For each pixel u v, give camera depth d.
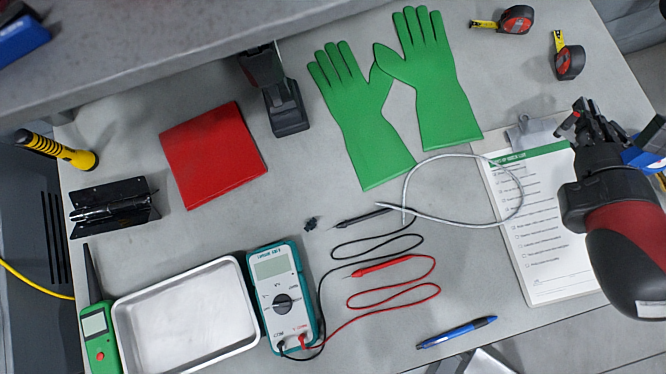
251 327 0.650
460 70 0.736
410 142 0.710
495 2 0.766
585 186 0.498
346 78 0.748
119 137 0.762
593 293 0.623
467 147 0.699
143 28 0.316
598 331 1.412
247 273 0.677
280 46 0.782
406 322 0.636
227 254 0.688
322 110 0.740
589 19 0.740
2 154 0.725
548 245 0.643
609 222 0.448
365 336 0.636
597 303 0.619
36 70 0.315
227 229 0.699
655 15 1.344
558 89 0.711
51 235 0.778
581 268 0.631
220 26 0.310
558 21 0.744
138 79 0.319
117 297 0.686
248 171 0.710
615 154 0.498
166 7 0.319
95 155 0.746
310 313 0.618
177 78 0.784
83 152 0.720
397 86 0.739
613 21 1.279
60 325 0.729
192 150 0.728
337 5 0.309
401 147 0.705
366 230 0.678
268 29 0.310
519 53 0.735
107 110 0.779
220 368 0.643
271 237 0.689
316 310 0.652
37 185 0.785
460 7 0.769
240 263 0.682
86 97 0.320
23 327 0.653
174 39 0.311
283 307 0.614
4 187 0.706
